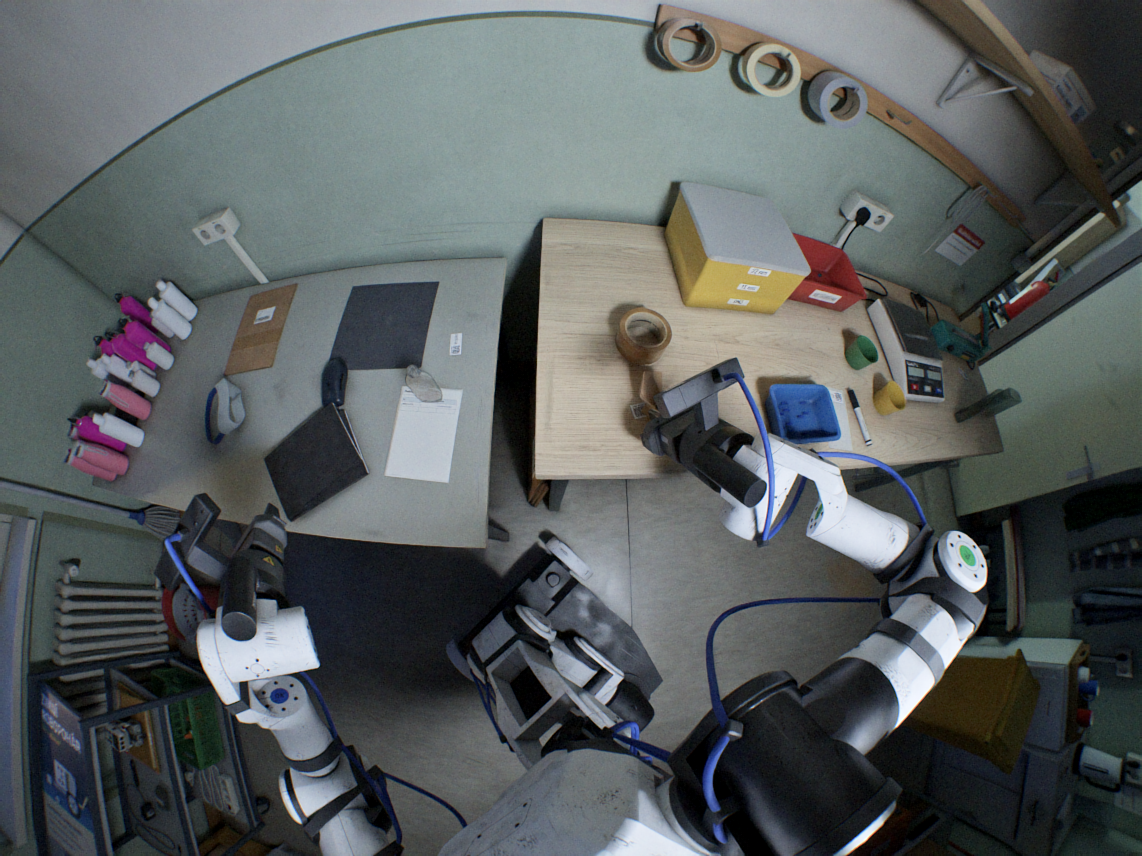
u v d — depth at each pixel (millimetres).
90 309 523
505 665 635
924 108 338
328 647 1115
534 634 713
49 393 381
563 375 648
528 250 919
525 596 1113
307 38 276
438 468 711
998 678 572
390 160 600
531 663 589
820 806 100
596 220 825
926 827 569
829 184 630
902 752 995
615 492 1450
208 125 335
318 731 246
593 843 129
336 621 1161
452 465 716
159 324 678
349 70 373
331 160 557
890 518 300
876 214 633
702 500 1466
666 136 590
